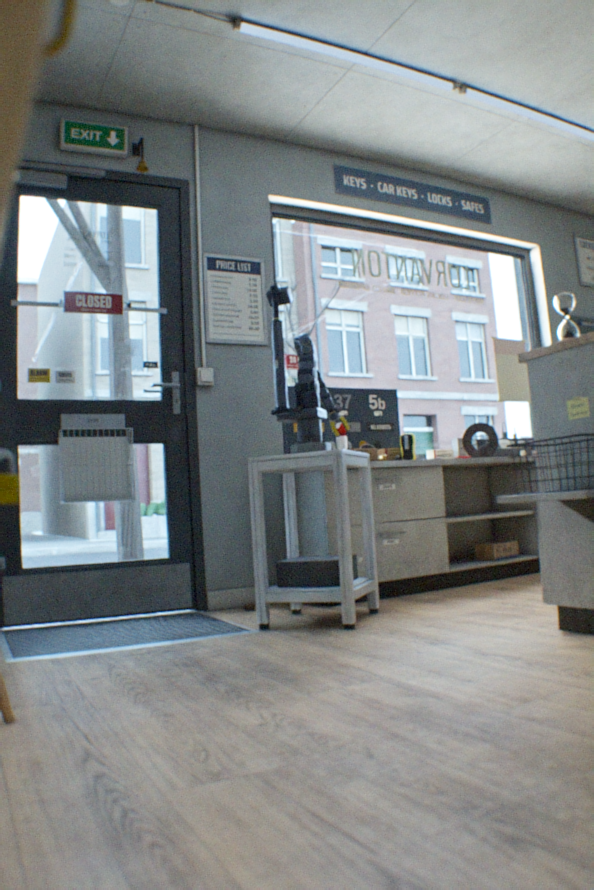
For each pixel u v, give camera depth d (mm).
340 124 3546
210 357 3358
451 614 2656
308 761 1200
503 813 918
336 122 3524
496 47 2898
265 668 1968
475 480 4015
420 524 3333
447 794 1006
